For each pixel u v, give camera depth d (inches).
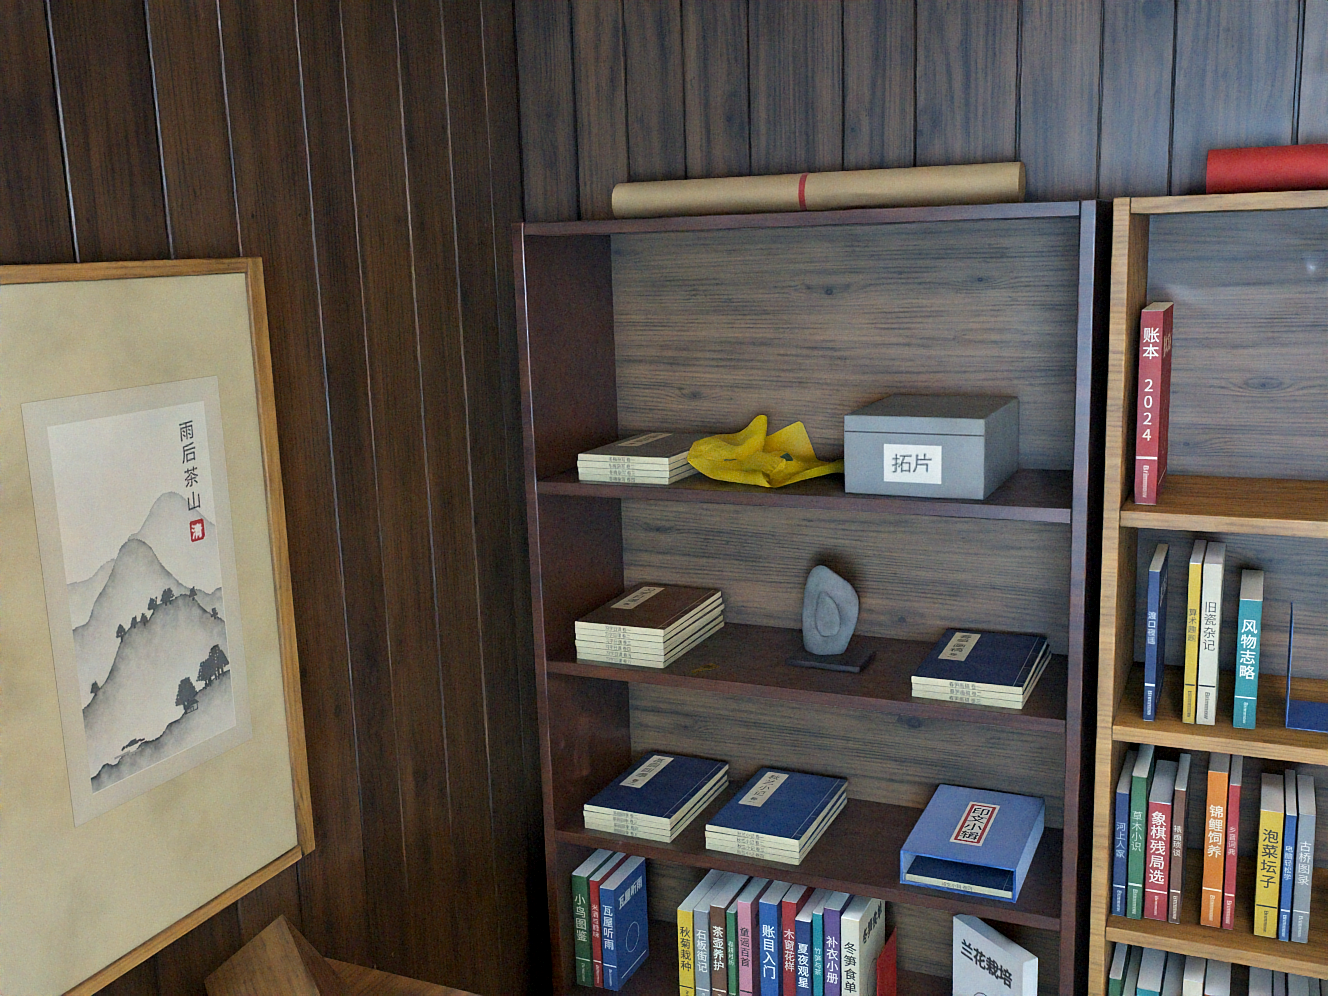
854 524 89.86
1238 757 76.58
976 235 82.87
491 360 94.63
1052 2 80.08
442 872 92.27
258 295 69.44
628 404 95.28
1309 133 75.74
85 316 59.66
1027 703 76.88
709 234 90.25
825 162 87.67
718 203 82.99
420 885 89.87
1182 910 76.88
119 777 62.78
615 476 84.16
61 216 60.57
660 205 84.63
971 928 84.62
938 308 84.72
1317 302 75.67
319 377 77.56
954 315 84.39
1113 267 68.48
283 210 74.03
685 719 98.28
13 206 58.24
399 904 87.64
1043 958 90.12
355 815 82.82
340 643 80.59
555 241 86.26
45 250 59.87
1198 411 79.42
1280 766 81.32
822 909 85.38
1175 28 77.91
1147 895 75.86
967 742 89.45
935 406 79.46
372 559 83.08
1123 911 76.31
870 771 92.83
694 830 89.41
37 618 58.12
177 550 65.42
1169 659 82.88
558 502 88.40
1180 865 74.67
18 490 56.90
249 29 70.88
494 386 95.17
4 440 56.14
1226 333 77.97
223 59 69.28
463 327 91.13
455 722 92.79
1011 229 81.93
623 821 88.90
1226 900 74.33
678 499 81.54
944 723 89.88
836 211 74.02
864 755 92.79
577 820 91.56
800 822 86.15
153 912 65.21
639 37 91.45
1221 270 77.44
